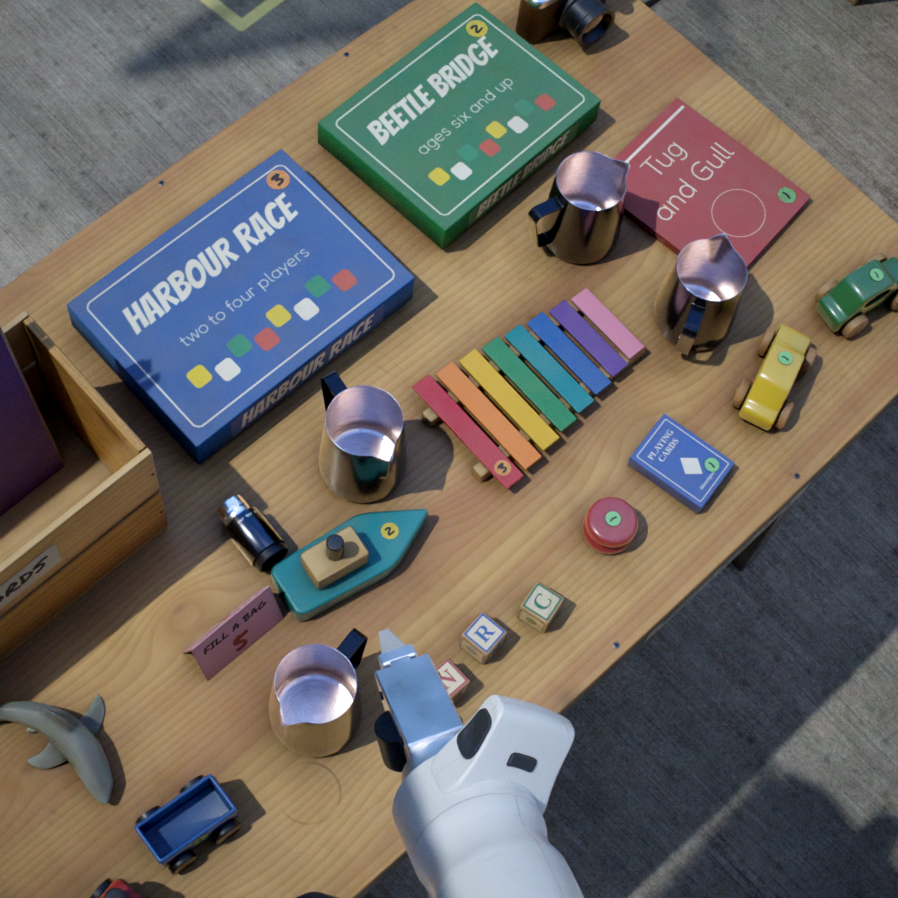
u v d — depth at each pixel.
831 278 1.846
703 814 2.328
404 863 2.272
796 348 1.764
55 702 1.586
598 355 1.760
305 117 1.888
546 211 1.746
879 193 2.795
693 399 1.770
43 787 1.550
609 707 2.386
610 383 1.749
